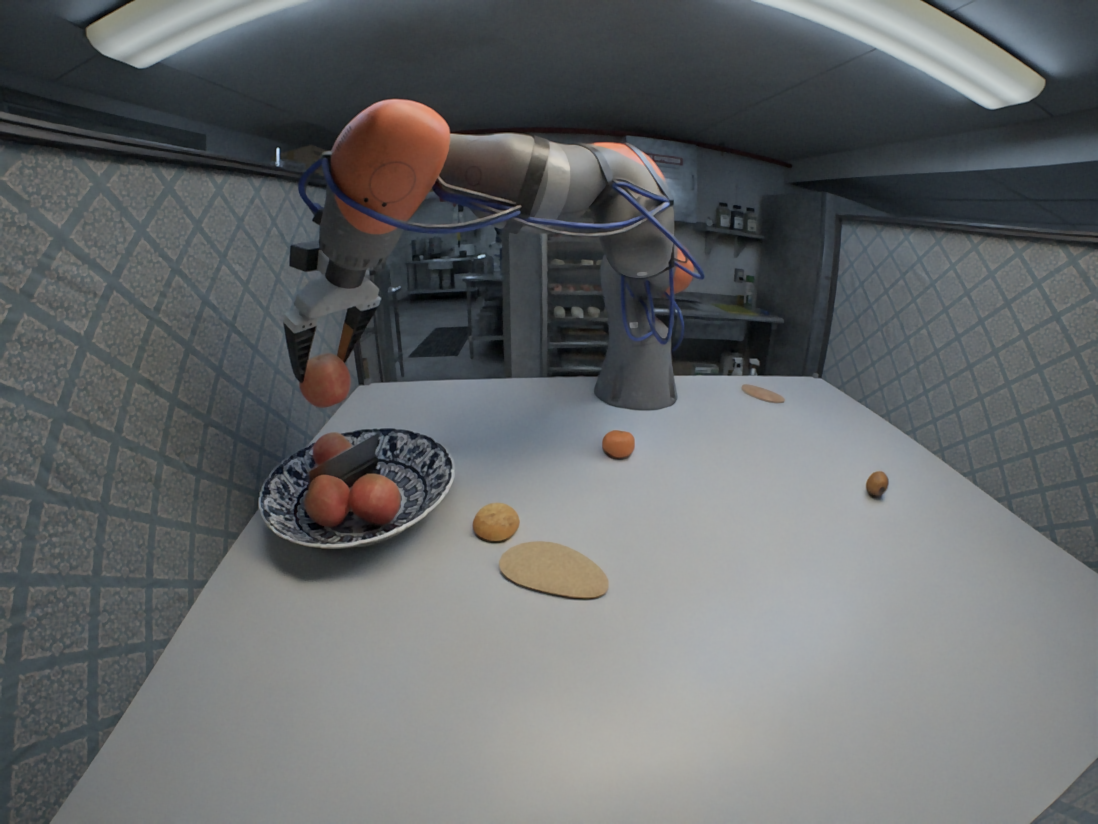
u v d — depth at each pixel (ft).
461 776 0.874
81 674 0.619
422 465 2.381
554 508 2.227
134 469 1.084
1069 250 1.074
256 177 1.830
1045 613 0.876
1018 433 1.574
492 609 1.570
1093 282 0.968
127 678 0.793
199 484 1.527
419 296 28.346
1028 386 1.487
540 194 1.445
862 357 3.479
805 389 3.918
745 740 0.914
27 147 0.473
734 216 8.160
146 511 1.126
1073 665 0.628
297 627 1.349
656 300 8.148
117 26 1.277
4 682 0.390
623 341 3.363
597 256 9.185
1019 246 1.415
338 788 0.761
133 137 2.771
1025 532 1.378
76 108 1.824
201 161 1.254
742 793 0.739
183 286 1.380
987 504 1.725
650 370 3.356
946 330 2.258
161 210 1.126
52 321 0.680
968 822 0.414
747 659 1.231
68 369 0.760
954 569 1.329
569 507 2.234
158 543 1.166
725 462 2.615
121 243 0.939
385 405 3.530
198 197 1.358
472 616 1.530
